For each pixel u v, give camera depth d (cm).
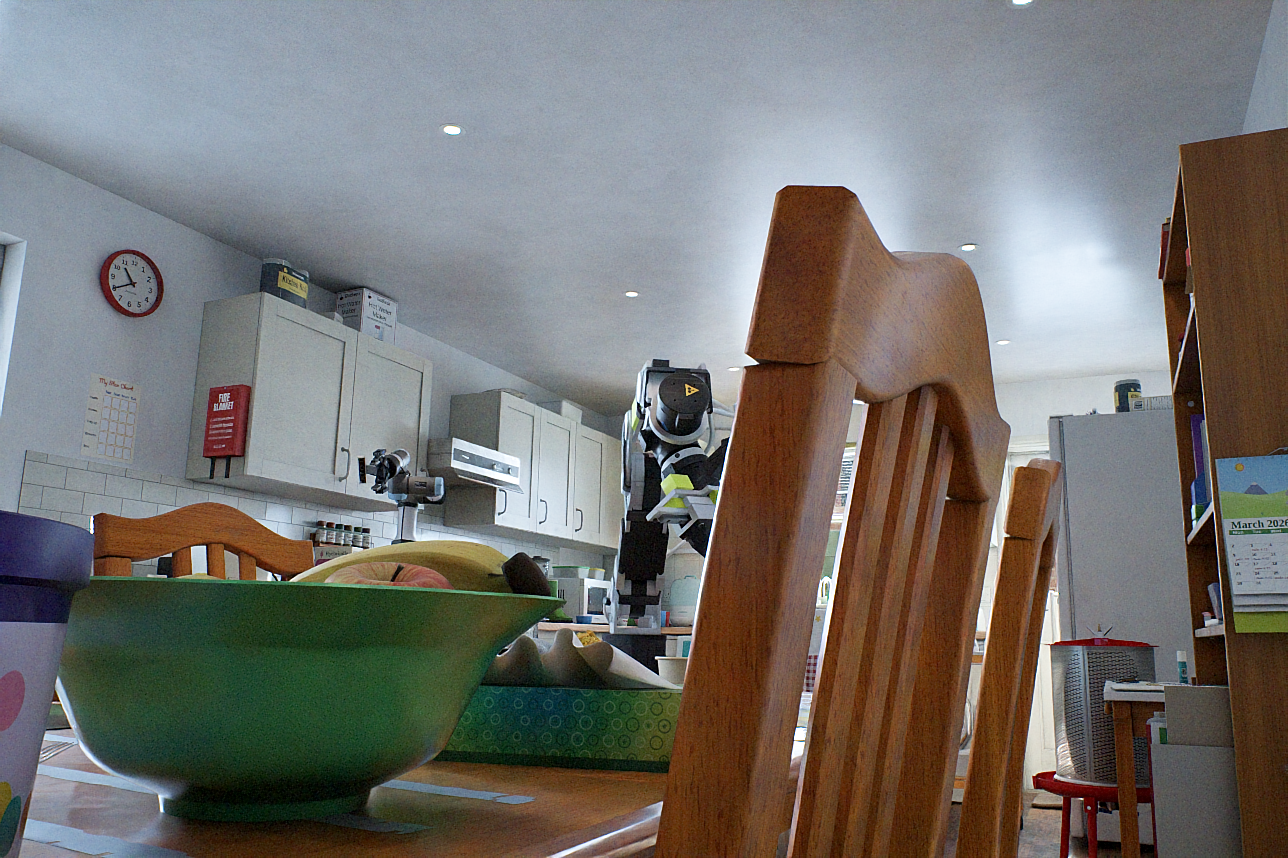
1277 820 163.6
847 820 45.2
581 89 289.7
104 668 42.2
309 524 443.8
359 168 341.8
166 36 266.6
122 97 297.9
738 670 30.6
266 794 44.9
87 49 273.0
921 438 47.5
